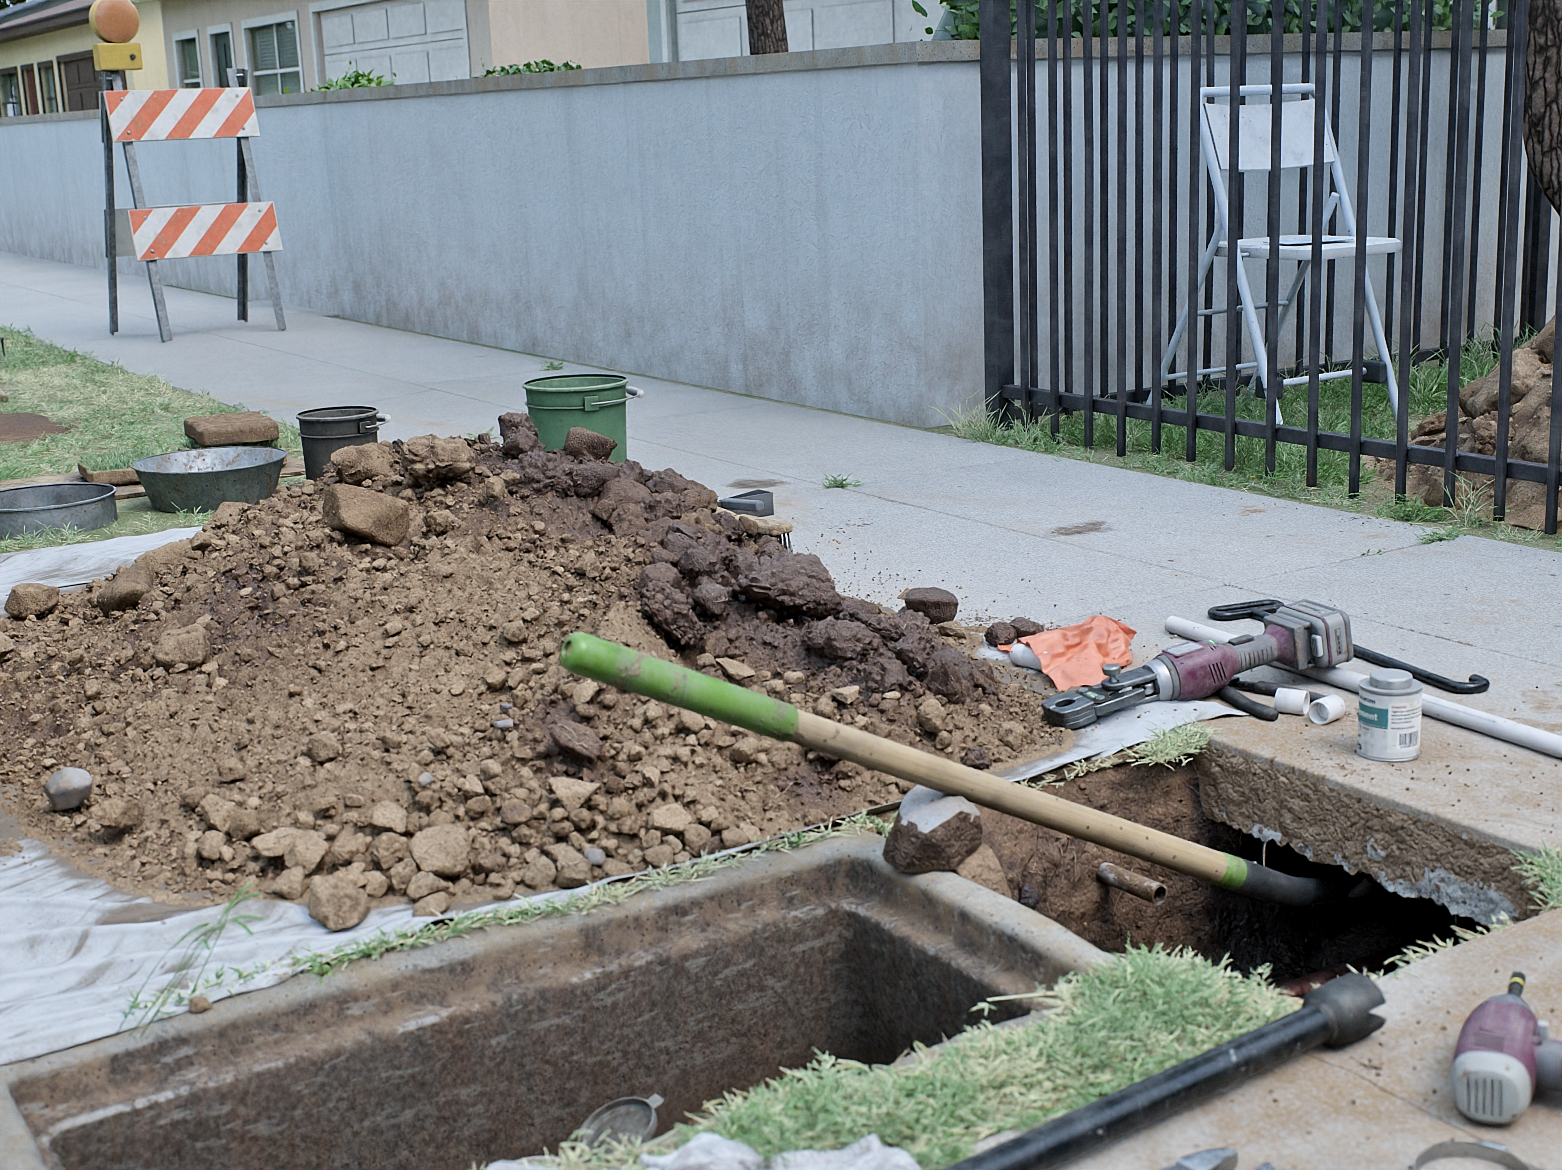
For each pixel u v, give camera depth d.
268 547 3.090
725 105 5.878
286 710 2.631
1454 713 2.609
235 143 9.843
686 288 6.248
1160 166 4.451
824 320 5.610
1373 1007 1.743
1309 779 2.472
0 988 1.998
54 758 2.685
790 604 2.825
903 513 4.113
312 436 4.601
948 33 5.877
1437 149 6.119
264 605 2.928
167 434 5.685
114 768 2.571
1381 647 2.996
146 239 7.990
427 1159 2.036
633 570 2.904
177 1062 1.892
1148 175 5.526
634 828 2.278
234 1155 1.918
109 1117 1.843
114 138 7.953
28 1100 1.822
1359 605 3.243
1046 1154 1.537
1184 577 3.476
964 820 2.193
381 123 8.181
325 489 3.401
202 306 9.621
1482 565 3.478
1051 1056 1.742
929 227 5.167
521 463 3.155
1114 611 3.265
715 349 6.154
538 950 2.082
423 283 8.069
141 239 7.978
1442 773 2.439
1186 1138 1.611
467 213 7.588
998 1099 1.664
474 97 7.368
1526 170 6.352
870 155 5.296
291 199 9.270
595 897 2.142
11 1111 1.738
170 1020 1.898
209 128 8.176
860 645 2.698
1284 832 2.517
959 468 4.593
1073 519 3.989
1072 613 3.263
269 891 2.226
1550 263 6.496
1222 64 5.596
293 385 6.538
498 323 7.505
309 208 9.080
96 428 5.753
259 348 7.681
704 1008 2.182
